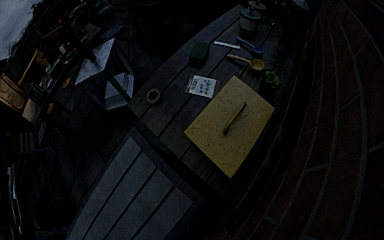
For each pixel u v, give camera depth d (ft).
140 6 4.479
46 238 1.832
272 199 0.857
